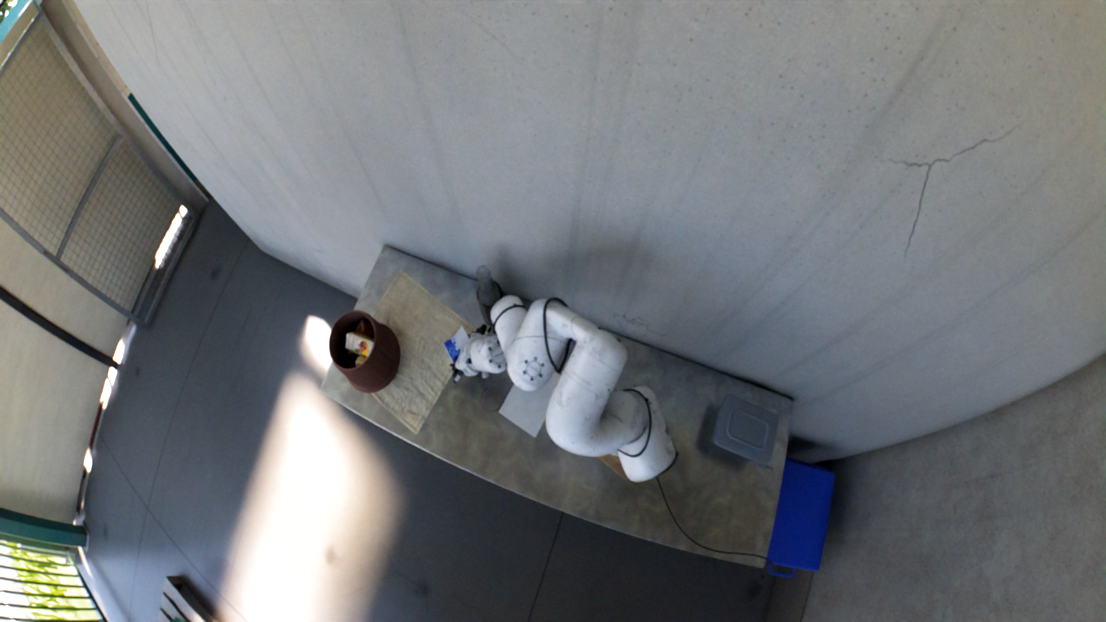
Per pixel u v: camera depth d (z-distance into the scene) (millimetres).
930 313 587
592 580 1698
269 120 918
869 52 327
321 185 1143
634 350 1219
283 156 1069
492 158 769
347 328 1116
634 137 602
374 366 1050
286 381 2014
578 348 617
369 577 1656
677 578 1692
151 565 1454
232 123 1000
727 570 1694
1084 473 272
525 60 551
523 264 1094
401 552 1719
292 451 1870
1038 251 324
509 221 939
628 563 1728
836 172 482
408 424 1121
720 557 984
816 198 537
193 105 981
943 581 670
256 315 2158
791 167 517
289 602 1550
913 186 421
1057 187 237
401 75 651
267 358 2059
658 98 525
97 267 1662
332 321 2160
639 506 1048
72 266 1421
